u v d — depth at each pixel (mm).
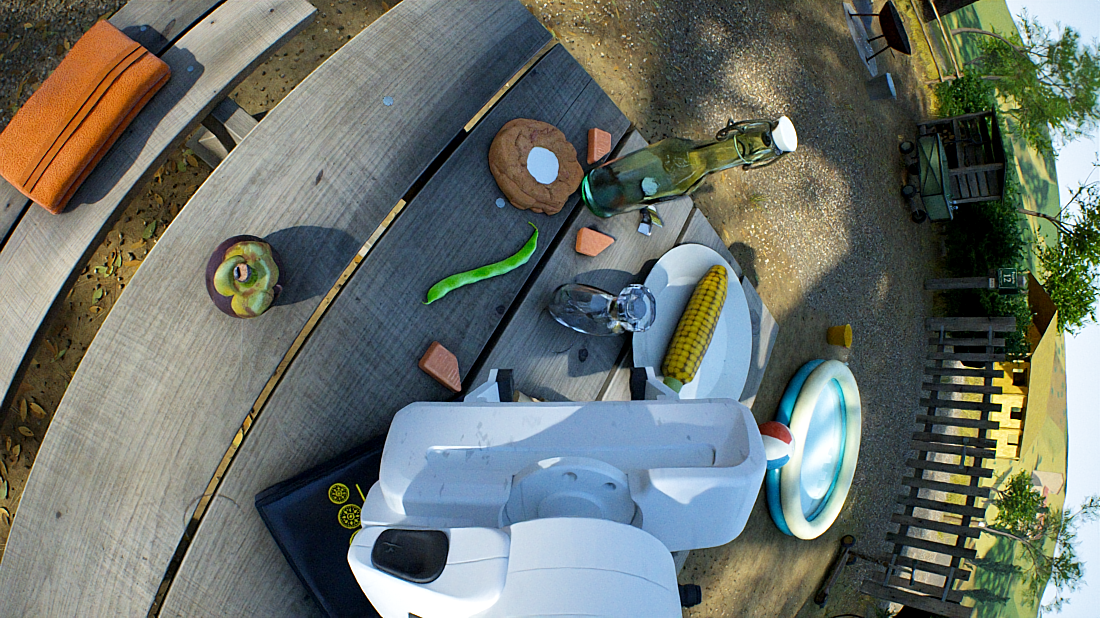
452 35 396
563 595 130
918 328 4188
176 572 271
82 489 225
